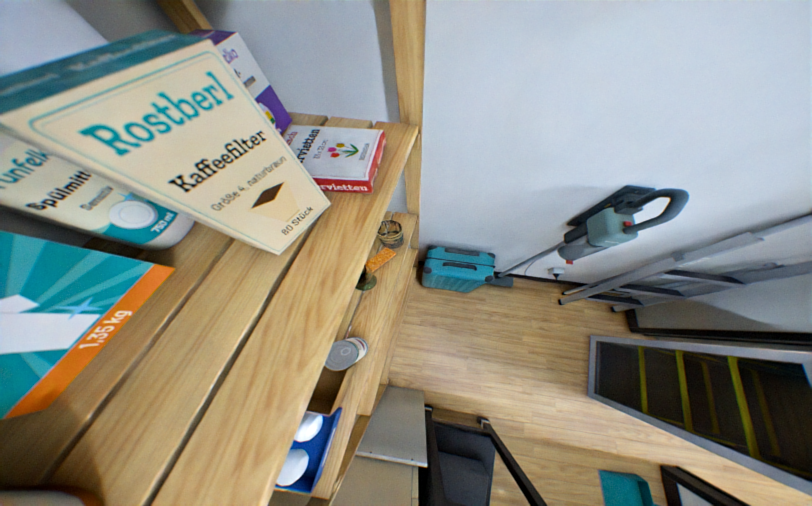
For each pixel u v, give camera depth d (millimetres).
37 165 165
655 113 384
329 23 327
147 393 194
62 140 101
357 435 633
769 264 813
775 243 716
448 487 818
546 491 1041
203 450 176
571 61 330
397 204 821
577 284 1534
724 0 254
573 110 399
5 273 151
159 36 125
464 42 326
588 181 566
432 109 436
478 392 1229
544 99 388
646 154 465
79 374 200
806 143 397
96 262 191
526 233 901
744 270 874
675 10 267
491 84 376
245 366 206
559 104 392
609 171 524
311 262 260
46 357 179
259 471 171
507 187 635
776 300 863
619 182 554
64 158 115
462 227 932
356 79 400
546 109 404
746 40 283
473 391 1230
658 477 1075
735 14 263
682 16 271
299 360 209
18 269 156
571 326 1417
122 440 178
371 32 330
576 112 401
